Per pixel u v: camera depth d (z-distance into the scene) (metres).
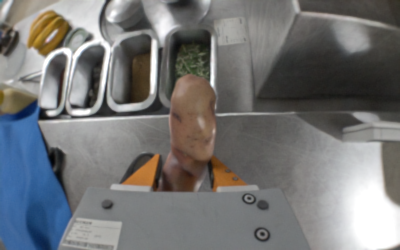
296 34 0.166
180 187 0.153
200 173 0.161
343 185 0.231
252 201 0.102
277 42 0.207
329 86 0.310
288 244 0.076
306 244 0.075
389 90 0.292
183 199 0.103
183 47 0.386
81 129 0.312
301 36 0.168
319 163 0.243
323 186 0.237
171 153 0.164
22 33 0.620
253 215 0.093
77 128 0.314
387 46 0.153
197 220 0.091
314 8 0.134
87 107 0.444
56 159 0.300
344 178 0.233
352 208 0.223
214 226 0.088
